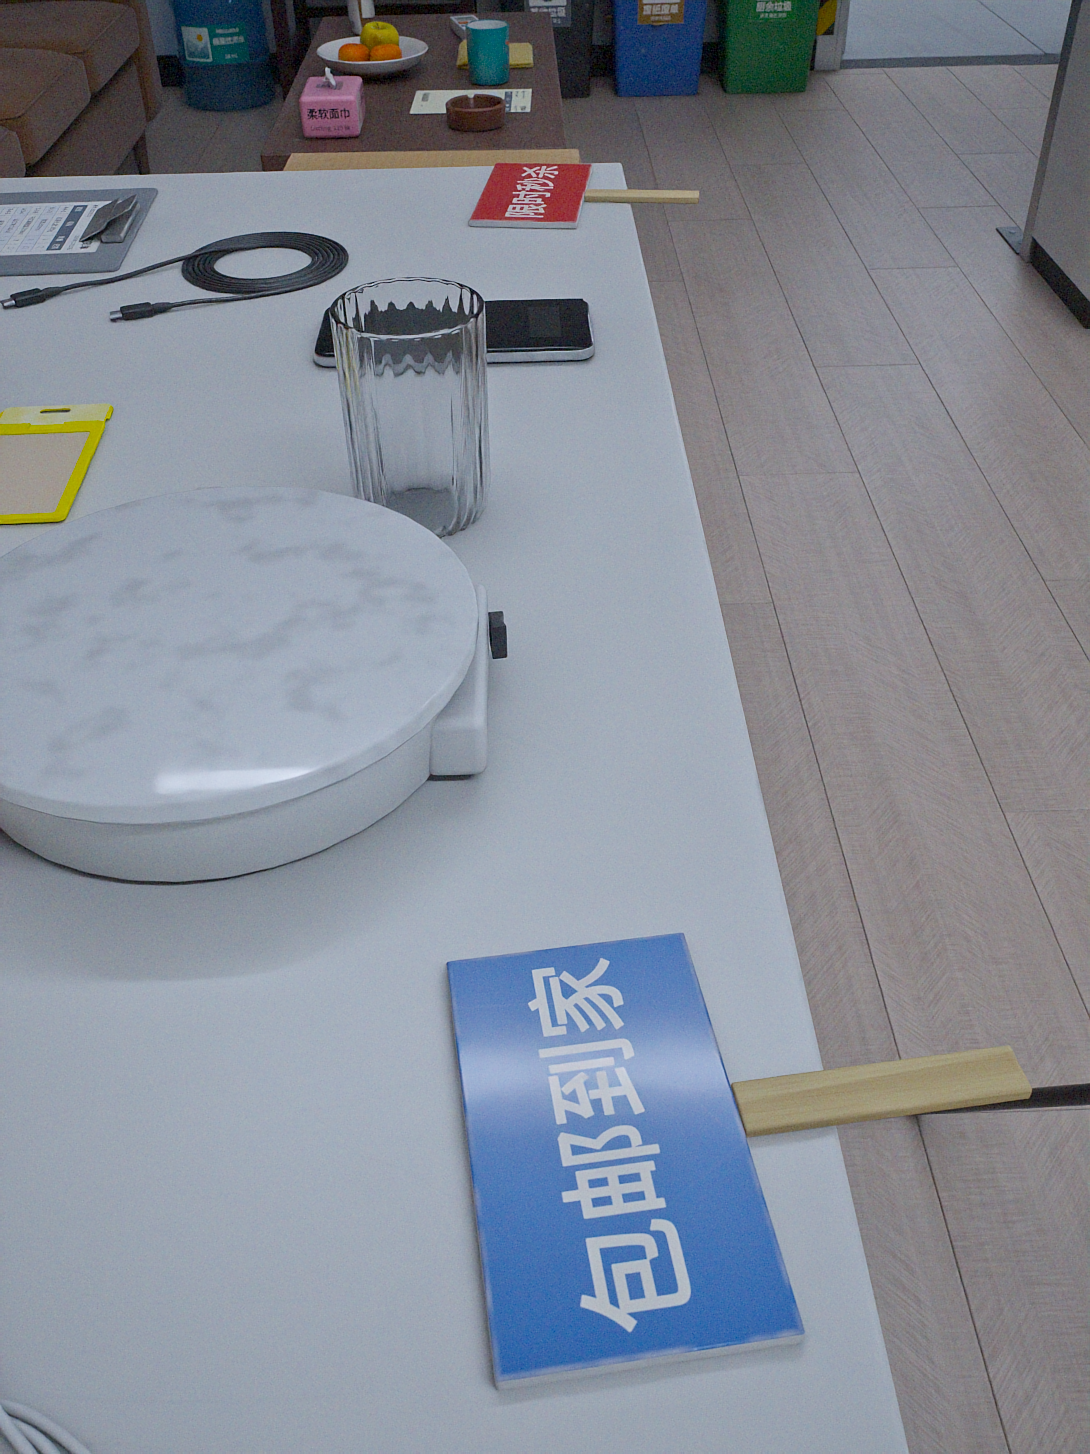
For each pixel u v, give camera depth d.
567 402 0.722
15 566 0.519
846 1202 0.353
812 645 1.820
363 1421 0.312
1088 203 2.557
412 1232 0.349
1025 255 2.883
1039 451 2.232
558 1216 0.346
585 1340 0.321
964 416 2.335
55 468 0.669
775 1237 0.341
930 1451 1.016
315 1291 0.337
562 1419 0.312
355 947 0.425
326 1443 0.309
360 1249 0.345
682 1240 0.340
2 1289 0.339
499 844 0.460
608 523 0.623
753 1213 0.346
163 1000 0.410
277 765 0.425
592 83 4.084
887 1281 1.120
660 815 0.469
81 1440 0.310
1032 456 2.219
